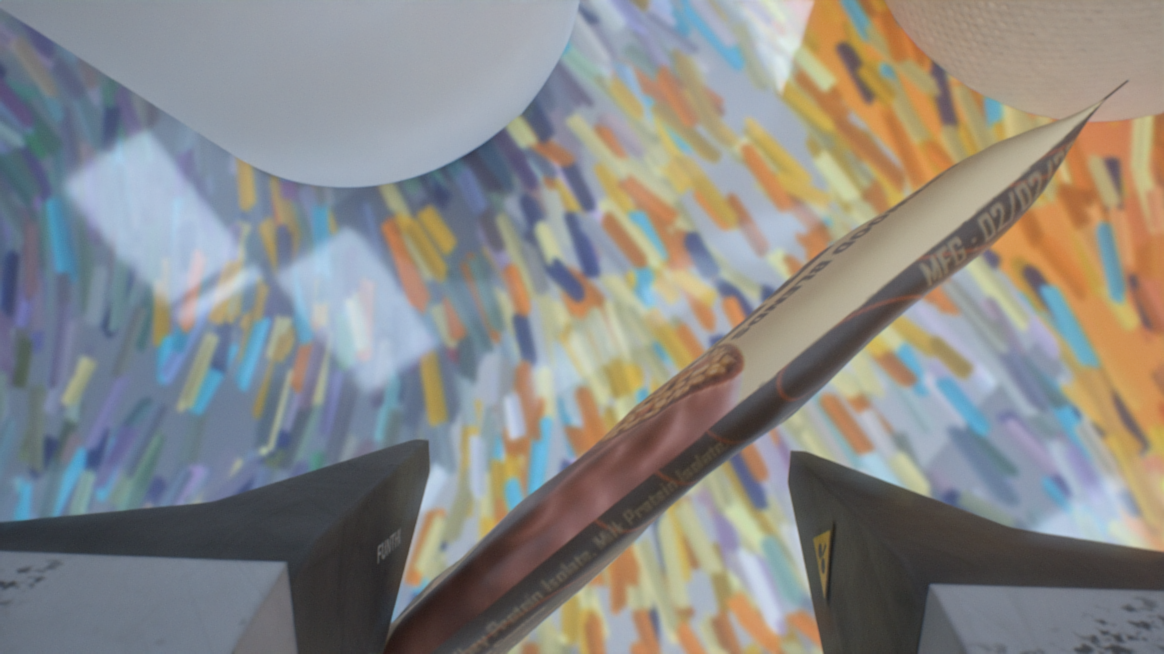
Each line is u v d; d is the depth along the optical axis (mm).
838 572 111
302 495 107
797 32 300
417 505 137
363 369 300
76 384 307
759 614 281
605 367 293
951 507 108
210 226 310
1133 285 283
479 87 265
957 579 85
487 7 233
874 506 108
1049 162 132
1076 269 285
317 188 308
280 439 300
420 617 123
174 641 71
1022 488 279
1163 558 90
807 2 301
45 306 312
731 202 296
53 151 318
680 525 286
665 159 299
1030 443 280
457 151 296
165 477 301
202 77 206
